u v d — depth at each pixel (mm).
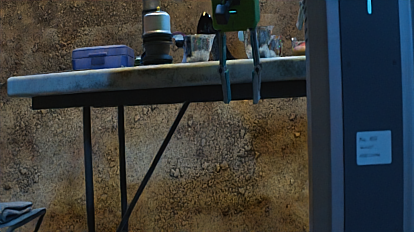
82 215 2153
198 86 1169
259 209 2043
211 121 2230
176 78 1127
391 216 537
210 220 2058
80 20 2444
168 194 2143
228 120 2215
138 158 2238
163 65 1137
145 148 2254
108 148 2279
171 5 2366
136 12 2392
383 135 538
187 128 2246
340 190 550
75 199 2183
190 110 2280
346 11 543
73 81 1165
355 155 544
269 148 2140
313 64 571
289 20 2273
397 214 536
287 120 2177
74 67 1567
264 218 2023
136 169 2216
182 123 2255
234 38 2285
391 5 534
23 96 1198
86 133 1296
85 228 2129
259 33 1157
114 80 1149
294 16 2271
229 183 2106
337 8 547
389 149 537
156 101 1184
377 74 538
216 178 2127
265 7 2290
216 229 2033
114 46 1558
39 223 1530
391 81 535
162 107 2312
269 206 2038
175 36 1391
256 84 992
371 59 539
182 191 2133
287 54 2254
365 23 539
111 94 1201
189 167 2167
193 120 2251
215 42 1411
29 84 1183
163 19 1203
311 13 570
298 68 1086
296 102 2216
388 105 536
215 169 2137
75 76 1164
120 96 1197
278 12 2281
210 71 1116
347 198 546
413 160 534
